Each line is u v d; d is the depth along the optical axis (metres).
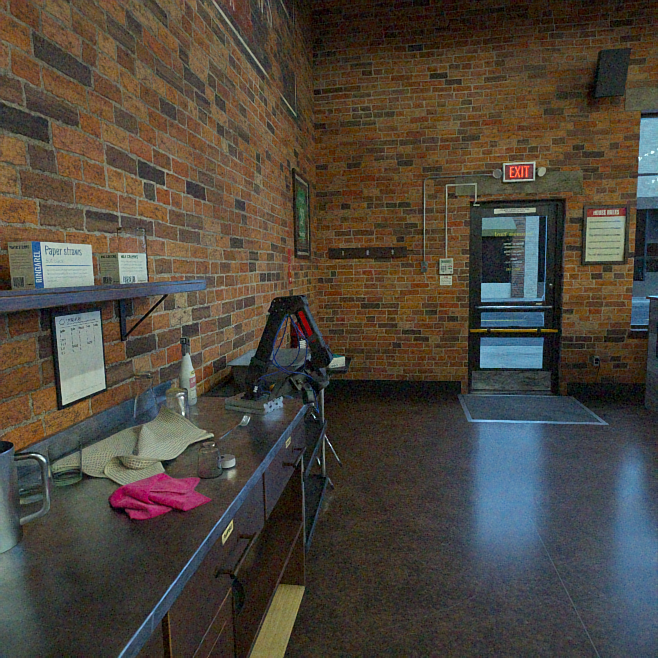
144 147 1.894
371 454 3.807
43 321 1.362
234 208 2.896
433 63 5.204
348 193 5.496
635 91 4.945
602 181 5.096
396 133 5.344
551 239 5.359
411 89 5.268
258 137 3.372
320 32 5.336
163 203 2.044
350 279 5.606
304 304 1.737
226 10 2.761
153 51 1.960
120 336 1.733
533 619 1.987
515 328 5.526
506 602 2.092
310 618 2.022
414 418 4.695
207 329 2.498
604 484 3.197
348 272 5.600
